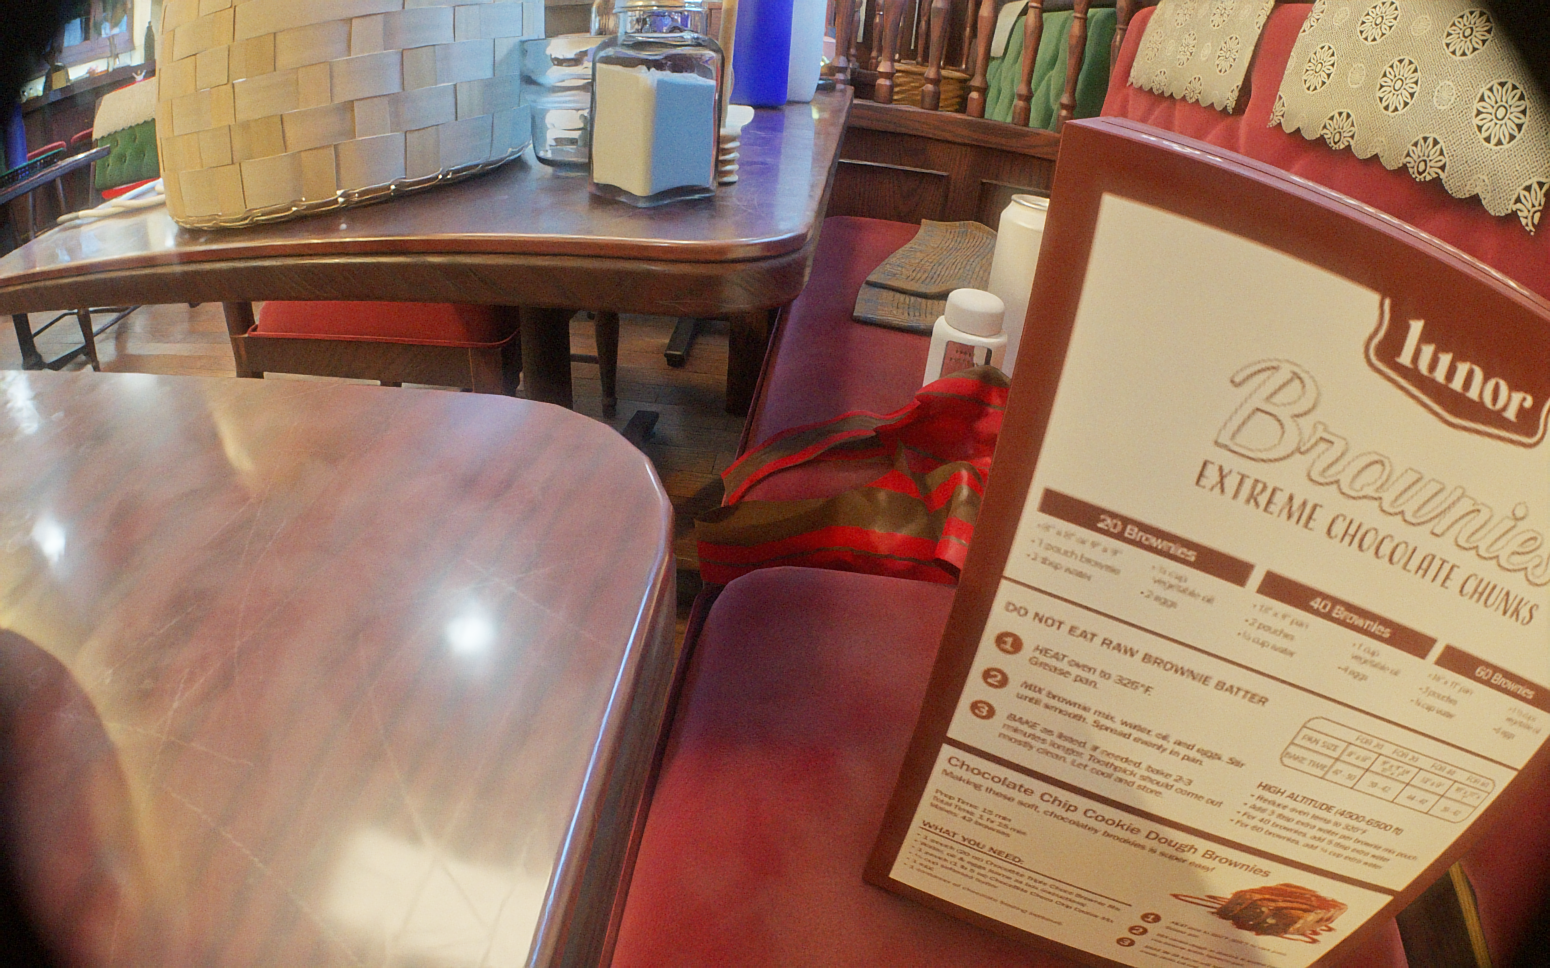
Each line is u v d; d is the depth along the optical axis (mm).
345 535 112
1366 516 134
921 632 419
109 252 272
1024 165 1169
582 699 91
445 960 61
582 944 76
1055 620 188
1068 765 209
